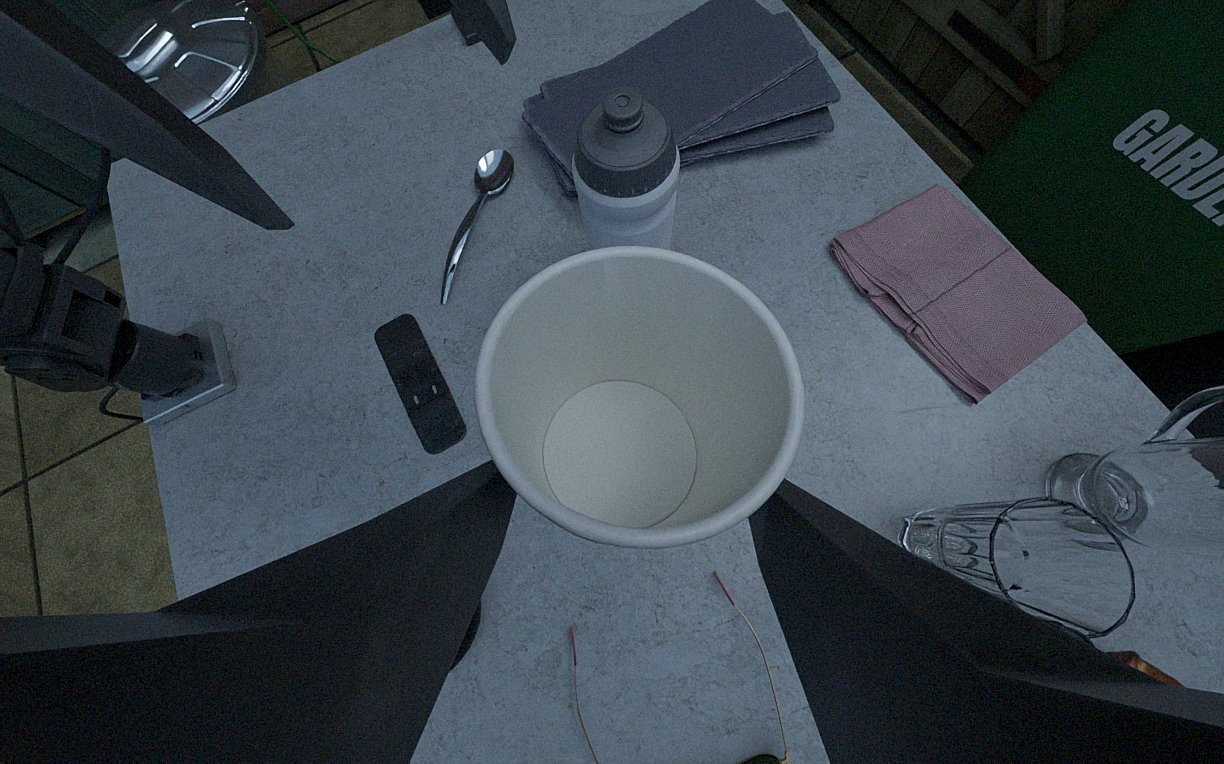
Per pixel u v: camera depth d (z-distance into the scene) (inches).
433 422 15.84
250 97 35.60
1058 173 24.91
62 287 11.84
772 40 17.88
